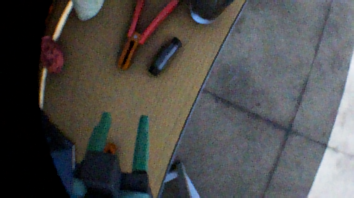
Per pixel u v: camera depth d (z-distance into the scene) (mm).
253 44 1413
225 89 1297
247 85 1366
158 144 316
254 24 1431
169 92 335
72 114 238
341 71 1776
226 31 392
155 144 314
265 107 1409
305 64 1596
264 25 1466
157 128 319
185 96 347
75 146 232
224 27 391
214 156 1220
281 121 1455
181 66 349
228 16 397
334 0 1846
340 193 1672
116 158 116
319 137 1598
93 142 147
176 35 348
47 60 171
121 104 293
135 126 301
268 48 1462
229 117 1291
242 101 1340
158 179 307
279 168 1413
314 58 1646
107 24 287
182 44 352
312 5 1701
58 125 212
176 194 1077
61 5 216
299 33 1601
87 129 253
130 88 303
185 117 344
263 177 1351
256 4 1454
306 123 1550
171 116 333
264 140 1382
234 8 404
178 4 353
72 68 246
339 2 1877
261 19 1460
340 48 1801
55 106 213
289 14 1577
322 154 1599
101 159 106
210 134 1225
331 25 1780
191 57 358
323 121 1629
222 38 388
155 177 305
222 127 1264
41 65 180
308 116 1565
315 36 1674
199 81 361
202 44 369
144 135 191
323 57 1691
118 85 293
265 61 1442
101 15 280
